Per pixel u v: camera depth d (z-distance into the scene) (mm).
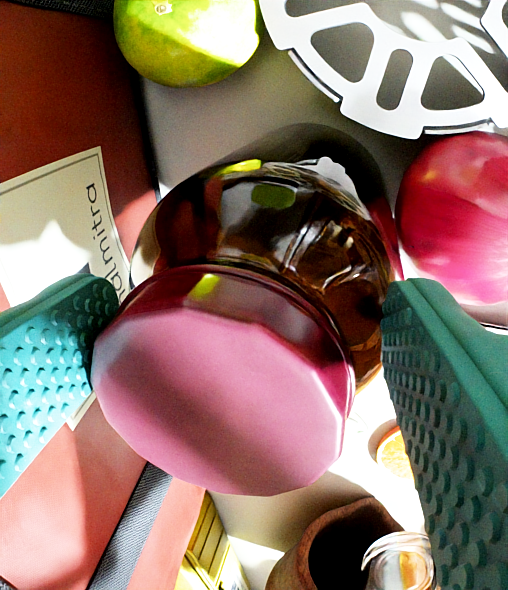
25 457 58
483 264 130
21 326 60
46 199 124
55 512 124
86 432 148
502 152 125
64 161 134
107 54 159
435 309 63
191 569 323
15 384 57
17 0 101
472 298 149
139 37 131
